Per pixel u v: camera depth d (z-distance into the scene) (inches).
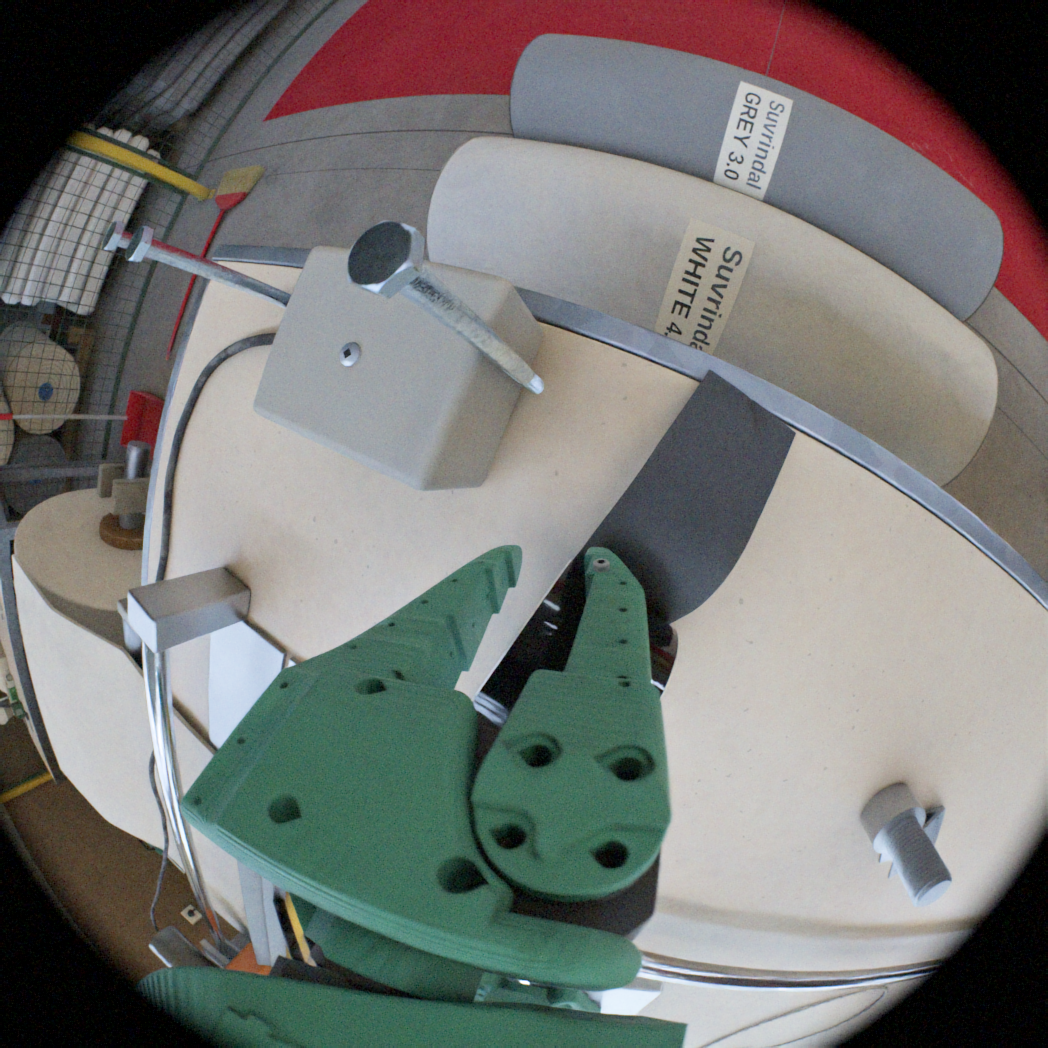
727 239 17.06
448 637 3.50
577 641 3.05
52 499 13.59
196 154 48.01
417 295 2.51
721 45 25.97
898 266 17.83
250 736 2.09
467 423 4.81
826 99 24.24
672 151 20.02
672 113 17.54
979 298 14.62
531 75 18.42
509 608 6.58
